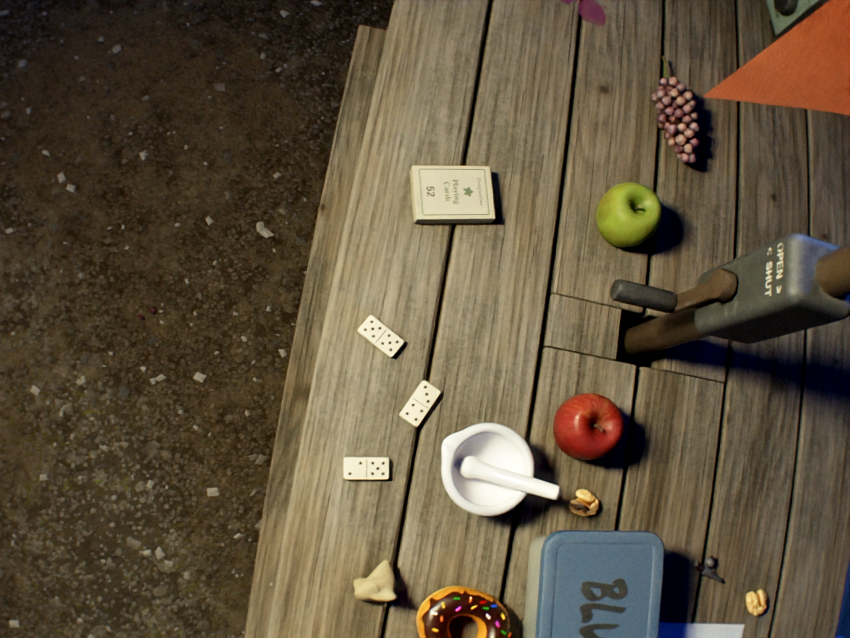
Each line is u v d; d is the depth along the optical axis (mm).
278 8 1677
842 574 882
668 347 822
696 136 948
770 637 853
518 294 860
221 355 1519
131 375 1477
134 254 1520
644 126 934
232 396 1509
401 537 799
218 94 1613
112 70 1577
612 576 744
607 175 910
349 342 815
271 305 1556
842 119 1012
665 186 924
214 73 1620
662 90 907
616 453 850
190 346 1510
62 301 1474
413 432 811
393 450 803
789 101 371
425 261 847
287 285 1570
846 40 313
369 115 867
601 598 737
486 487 799
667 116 929
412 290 838
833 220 972
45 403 1433
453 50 901
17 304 1454
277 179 1605
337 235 1163
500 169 884
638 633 738
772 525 873
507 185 882
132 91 1578
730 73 980
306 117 1642
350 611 765
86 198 1519
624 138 925
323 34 1686
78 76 1560
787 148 977
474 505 759
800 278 545
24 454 1406
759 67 364
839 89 344
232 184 1585
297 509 774
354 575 773
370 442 800
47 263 1481
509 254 867
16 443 1407
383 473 789
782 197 959
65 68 1557
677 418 872
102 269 1502
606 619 735
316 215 1607
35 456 1410
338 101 1663
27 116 1522
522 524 815
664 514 848
